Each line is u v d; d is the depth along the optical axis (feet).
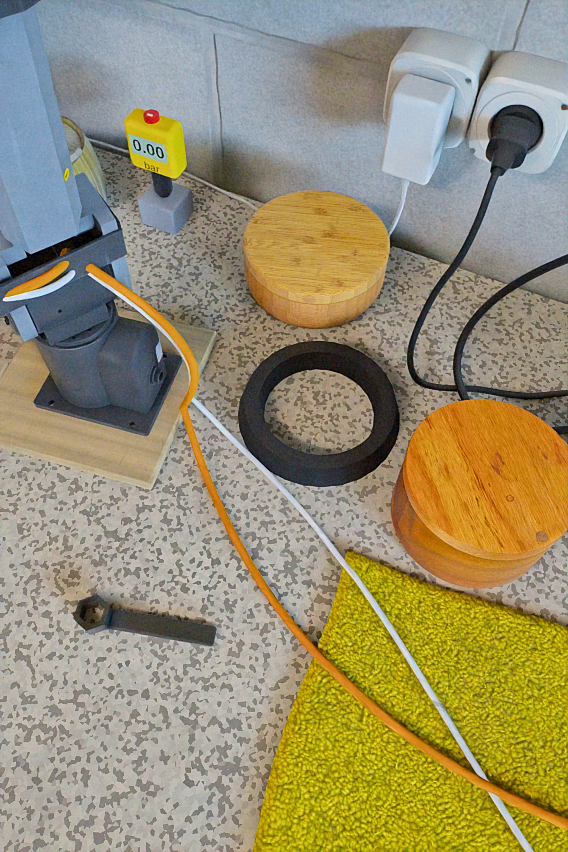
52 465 1.773
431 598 1.592
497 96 1.631
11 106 1.018
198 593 1.606
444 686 1.496
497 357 1.976
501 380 1.934
